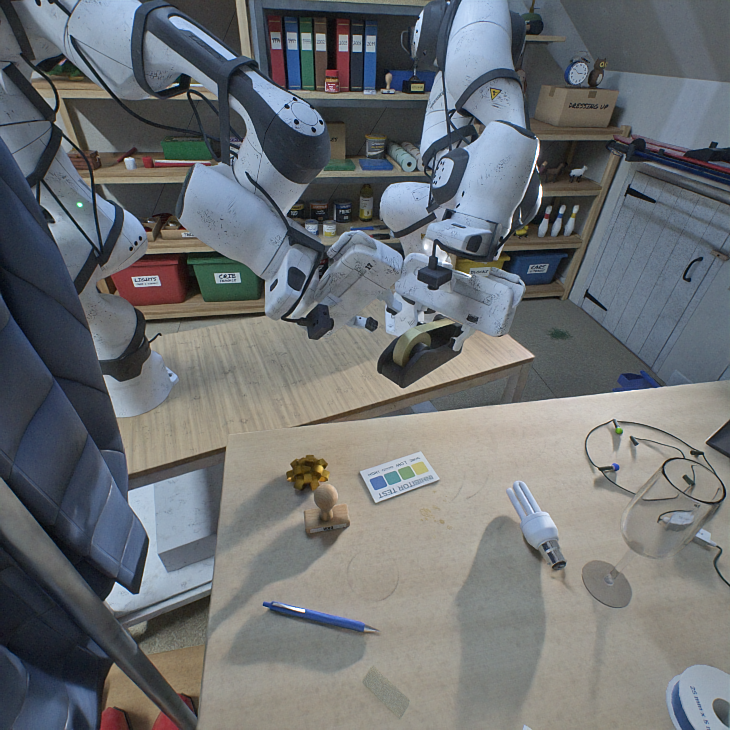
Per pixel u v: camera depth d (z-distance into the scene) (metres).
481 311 0.605
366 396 0.942
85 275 0.688
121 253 0.738
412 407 1.629
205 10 1.853
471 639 0.472
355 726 0.409
